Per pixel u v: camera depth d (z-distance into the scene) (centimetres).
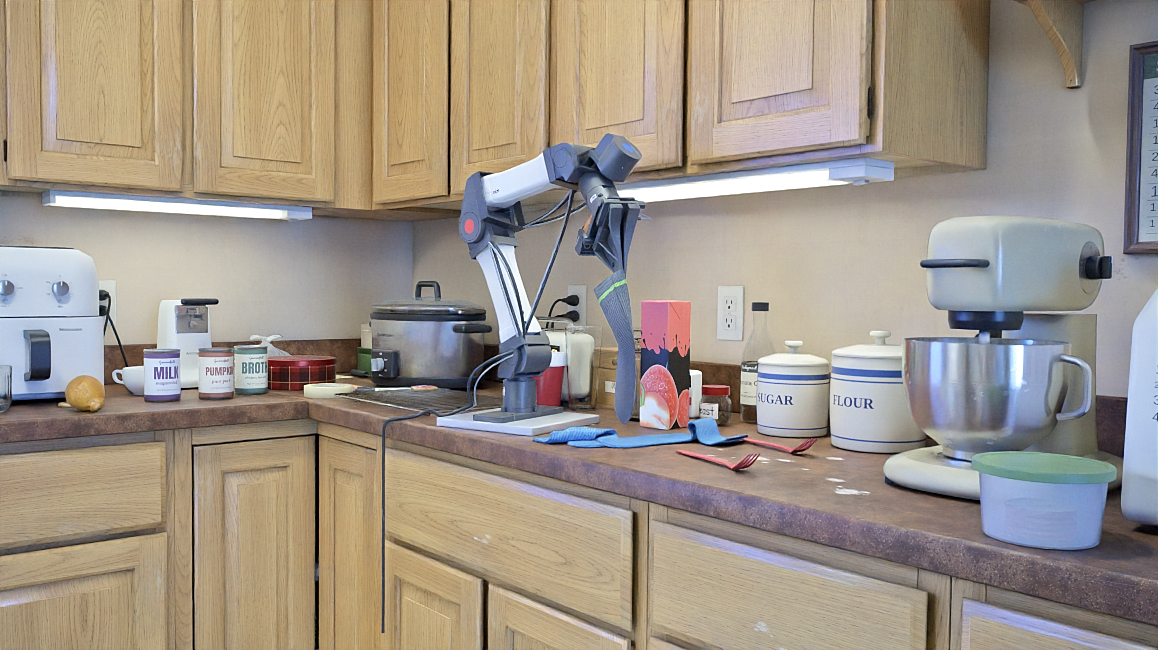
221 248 265.9
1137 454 103.4
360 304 293.3
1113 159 147.3
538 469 153.2
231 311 268.3
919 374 122.7
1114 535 102.3
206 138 229.9
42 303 201.6
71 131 211.4
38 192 235.6
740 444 160.8
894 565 109.2
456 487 173.4
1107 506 116.4
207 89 229.6
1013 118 158.9
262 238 273.1
